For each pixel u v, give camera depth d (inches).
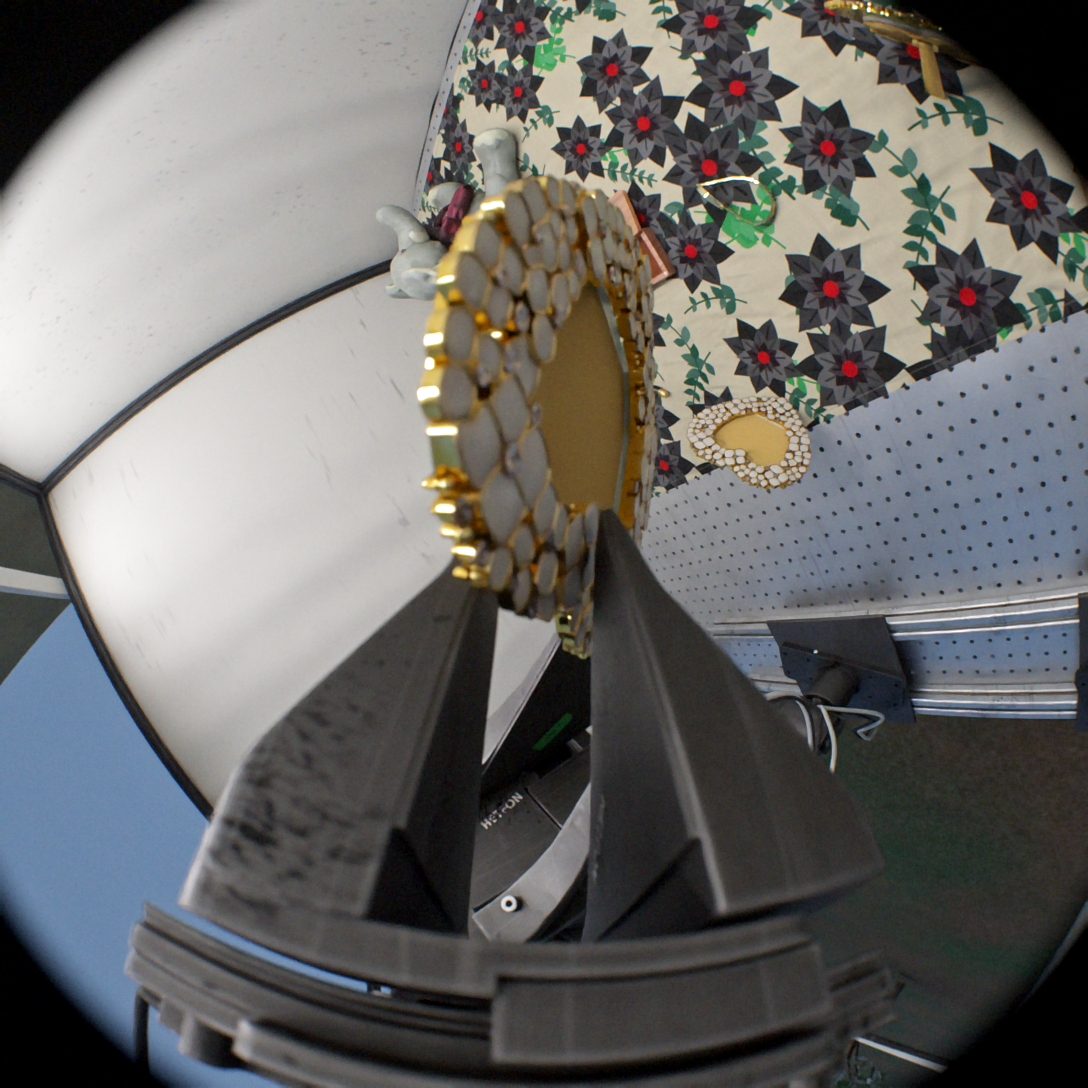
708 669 2.14
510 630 31.30
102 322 14.67
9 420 12.18
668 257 16.03
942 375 10.19
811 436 16.32
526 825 6.36
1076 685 7.90
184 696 22.36
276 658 25.33
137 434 22.84
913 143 5.85
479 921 4.62
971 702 13.68
